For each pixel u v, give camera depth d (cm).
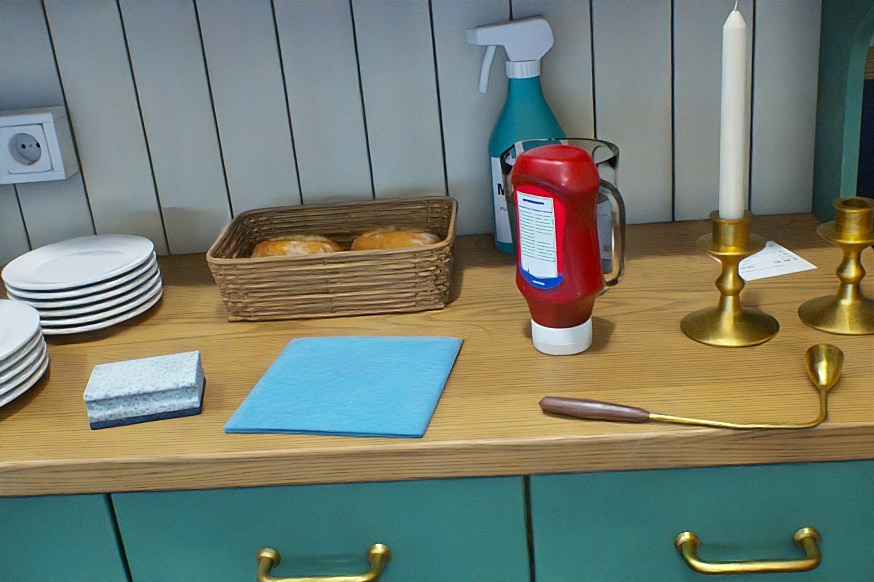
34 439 86.8
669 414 80.7
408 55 117.1
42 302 103.7
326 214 118.0
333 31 116.6
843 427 77.0
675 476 80.7
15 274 107.7
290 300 104.7
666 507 81.9
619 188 121.6
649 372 87.6
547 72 116.8
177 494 84.6
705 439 78.1
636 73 116.2
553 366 90.4
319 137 121.6
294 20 116.5
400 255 101.0
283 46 117.7
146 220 127.2
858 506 80.7
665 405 82.1
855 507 80.8
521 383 88.0
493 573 85.6
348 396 87.1
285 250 112.3
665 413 80.9
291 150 122.5
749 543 82.7
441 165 122.0
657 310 99.4
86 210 127.3
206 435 84.7
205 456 81.9
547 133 112.4
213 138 122.5
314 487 83.4
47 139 119.7
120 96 121.3
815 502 80.8
